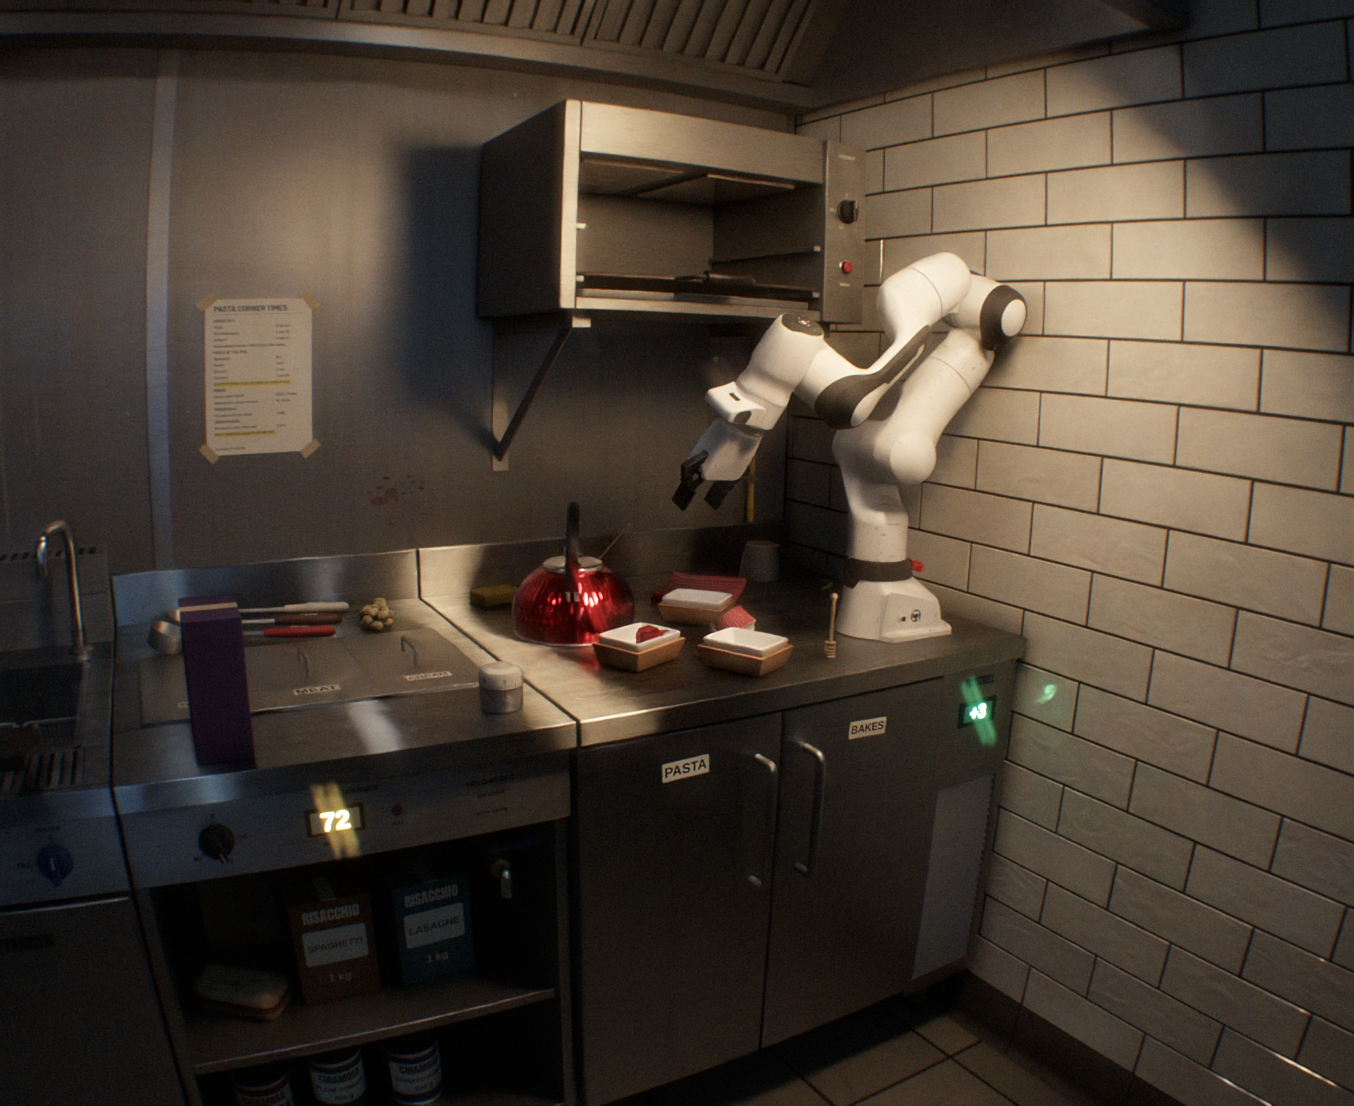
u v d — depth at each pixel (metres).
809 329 1.495
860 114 2.085
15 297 1.508
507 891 1.377
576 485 2.168
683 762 1.476
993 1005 1.936
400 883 1.444
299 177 1.740
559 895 1.439
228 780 1.119
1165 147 1.446
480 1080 1.562
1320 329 1.258
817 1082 1.821
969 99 1.805
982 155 1.799
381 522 1.960
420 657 1.593
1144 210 1.504
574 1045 1.531
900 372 1.594
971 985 1.994
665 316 1.878
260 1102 1.333
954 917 1.913
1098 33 1.485
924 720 1.730
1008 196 1.759
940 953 1.915
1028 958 1.851
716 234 2.163
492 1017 1.747
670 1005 1.559
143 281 1.629
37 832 1.019
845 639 1.791
